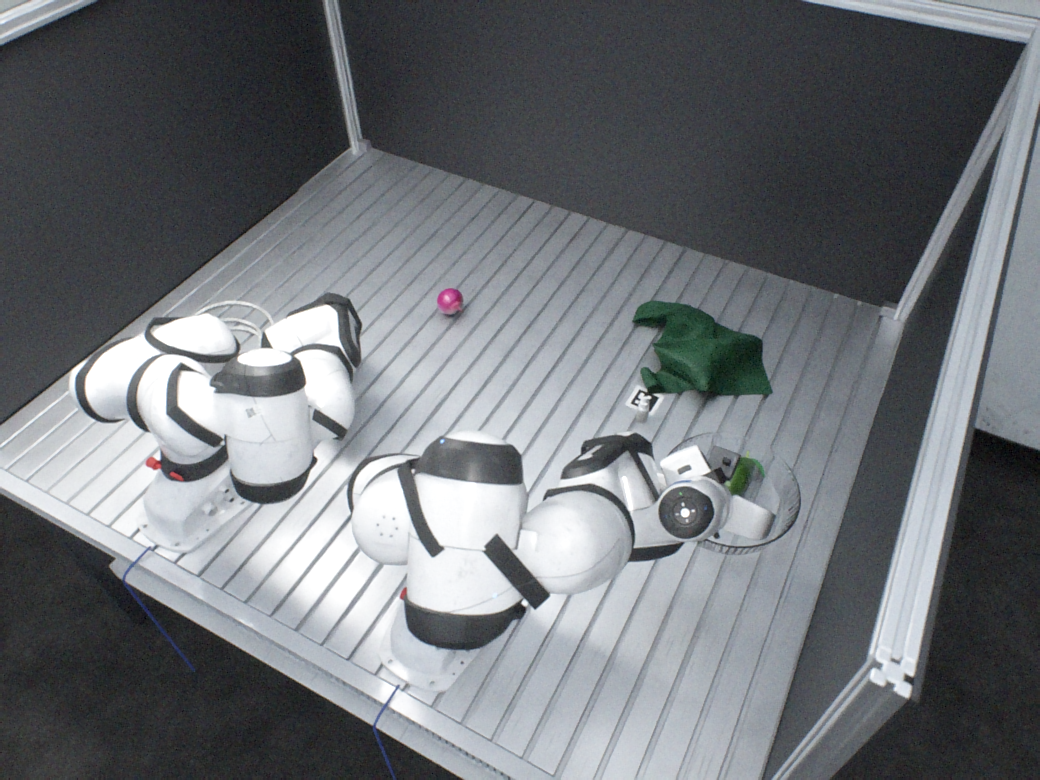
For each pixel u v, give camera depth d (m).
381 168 2.259
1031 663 2.128
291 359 1.051
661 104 1.792
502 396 1.689
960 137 1.542
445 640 0.750
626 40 1.730
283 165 2.102
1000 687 2.085
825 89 1.600
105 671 2.103
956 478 0.730
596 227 2.081
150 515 1.434
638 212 2.024
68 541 1.843
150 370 1.136
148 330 1.237
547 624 1.346
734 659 1.308
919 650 0.621
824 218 1.790
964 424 0.771
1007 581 2.287
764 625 1.347
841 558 1.293
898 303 1.847
